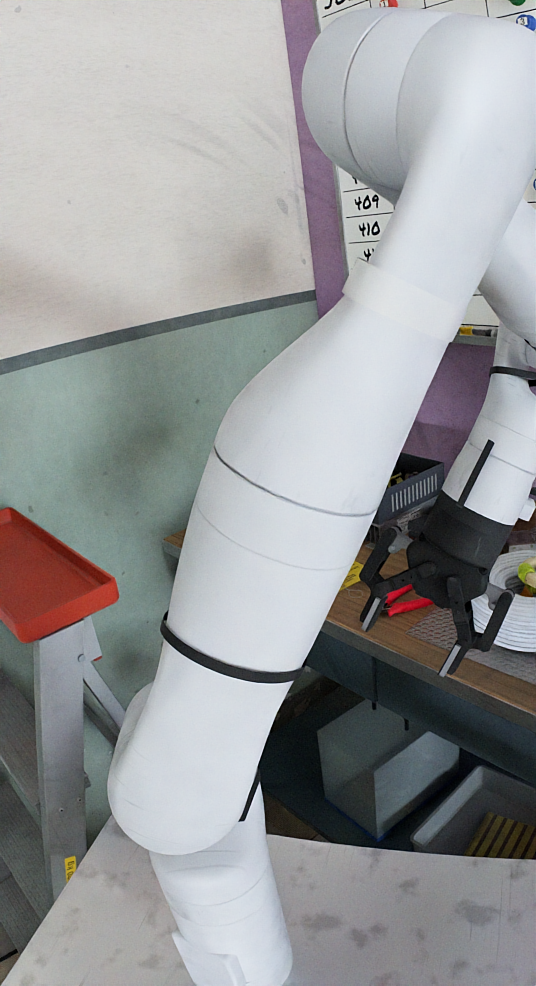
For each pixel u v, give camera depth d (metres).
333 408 0.283
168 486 1.296
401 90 0.239
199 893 0.424
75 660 0.745
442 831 1.181
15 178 0.957
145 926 0.579
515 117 0.239
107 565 1.237
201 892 0.423
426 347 0.286
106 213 1.080
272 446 0.295
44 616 0.707
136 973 0.526
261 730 0.360
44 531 0.929
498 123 0.236
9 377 1.034
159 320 1.202
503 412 0.537
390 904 0.579
